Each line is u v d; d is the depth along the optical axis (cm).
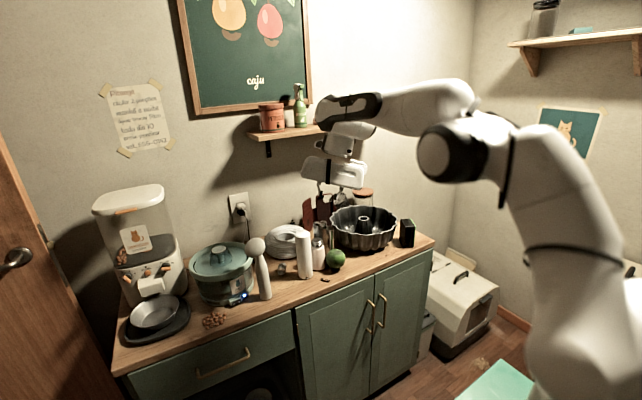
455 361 145.7
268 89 102.6
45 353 77.8
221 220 110.5
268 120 96.4
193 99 90.6
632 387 25.6
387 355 120.2
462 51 148.3
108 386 90.8
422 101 50.7
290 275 95.1
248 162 108.9
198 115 94.6
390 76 129.5
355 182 89.9
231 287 80.3
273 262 102.7
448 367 142.8
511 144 37.0
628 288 33.9
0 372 73.1
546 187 34.0
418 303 119.0
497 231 163.8
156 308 79.5
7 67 66.8
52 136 76.0
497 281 170.4
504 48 136.5
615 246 30.7
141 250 75.2
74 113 77.1
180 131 93.3
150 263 77.6
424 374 140.2
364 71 121.8
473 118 45.6
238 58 94.1
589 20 105.3
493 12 136.4
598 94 108.8
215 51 89.8
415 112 52.5
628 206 108.2
